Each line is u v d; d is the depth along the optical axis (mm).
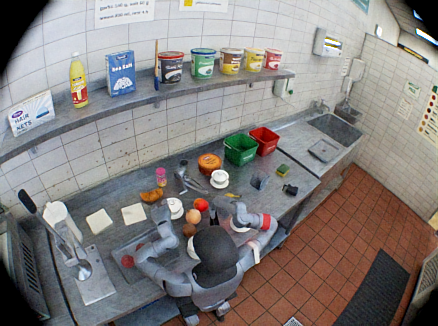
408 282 1620
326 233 2203
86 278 650
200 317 1443
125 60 693
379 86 2488
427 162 2184
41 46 511
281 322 1446
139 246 894
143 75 938
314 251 2020
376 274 1766
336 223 2319
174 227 1071
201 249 572
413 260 1853
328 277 1786
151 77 938
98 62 754
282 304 1580
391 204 2636
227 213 932
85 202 1074
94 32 653
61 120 598
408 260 1864
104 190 1134
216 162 1387
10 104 523
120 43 770
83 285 714
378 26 2373
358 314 1434
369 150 3009
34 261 687
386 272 1769
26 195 376
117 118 986
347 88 2542
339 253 2002
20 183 718
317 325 1404
